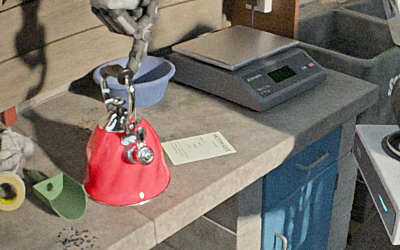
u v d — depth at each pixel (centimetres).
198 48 146.3
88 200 100.9
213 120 133.8
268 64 146.2
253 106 136.9
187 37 169.3
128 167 97.8
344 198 200.0
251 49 148.0
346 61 169.5
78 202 95.7
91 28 136.8
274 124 134.3
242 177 117.5
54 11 122.2
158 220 98.6
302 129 133.2
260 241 146.3
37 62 123.9
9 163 106.5
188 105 140.2
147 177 101.1
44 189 97.6
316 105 145.8
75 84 145.3
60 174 99.9
